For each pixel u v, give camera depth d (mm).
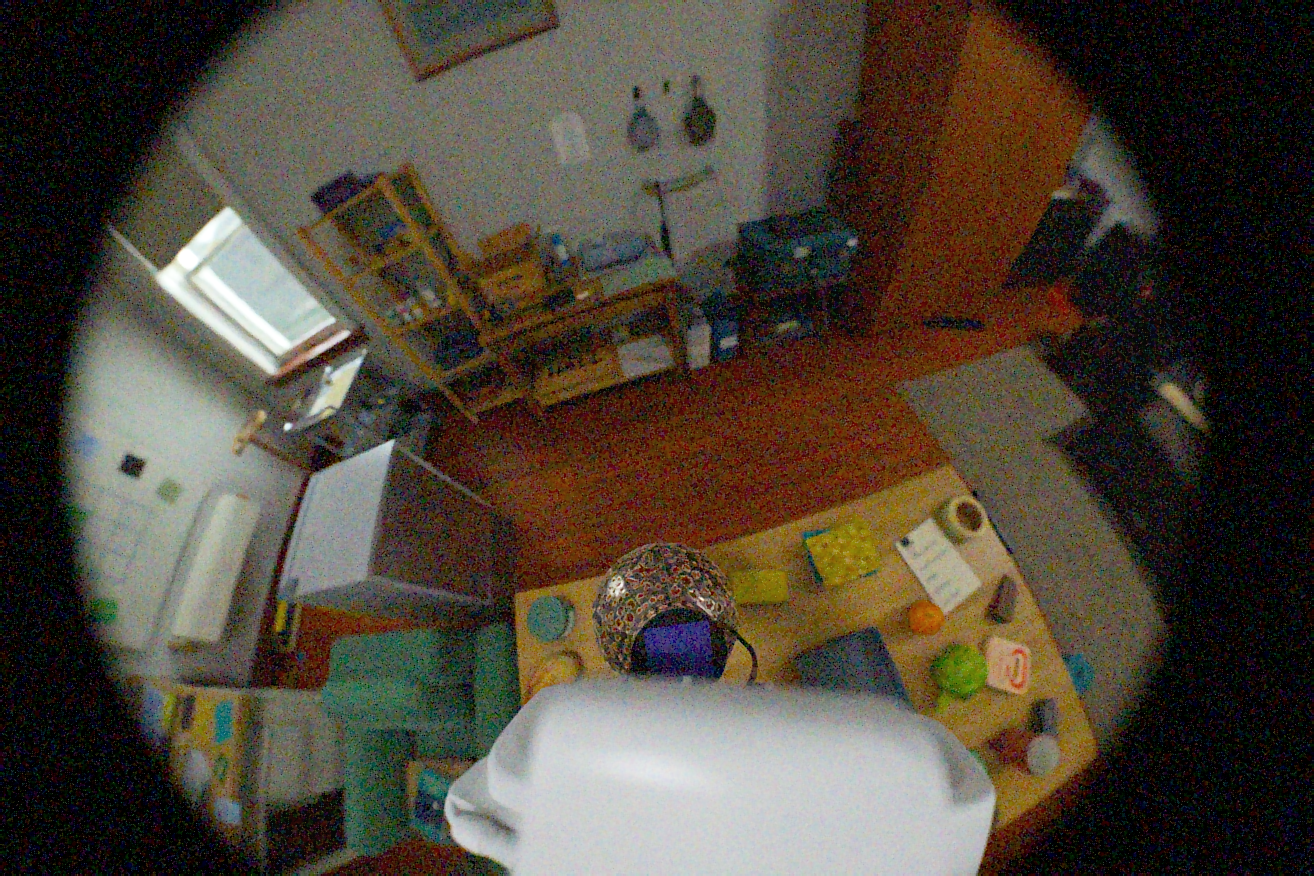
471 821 74
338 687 614
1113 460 929
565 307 1356
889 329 1810
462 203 1324
